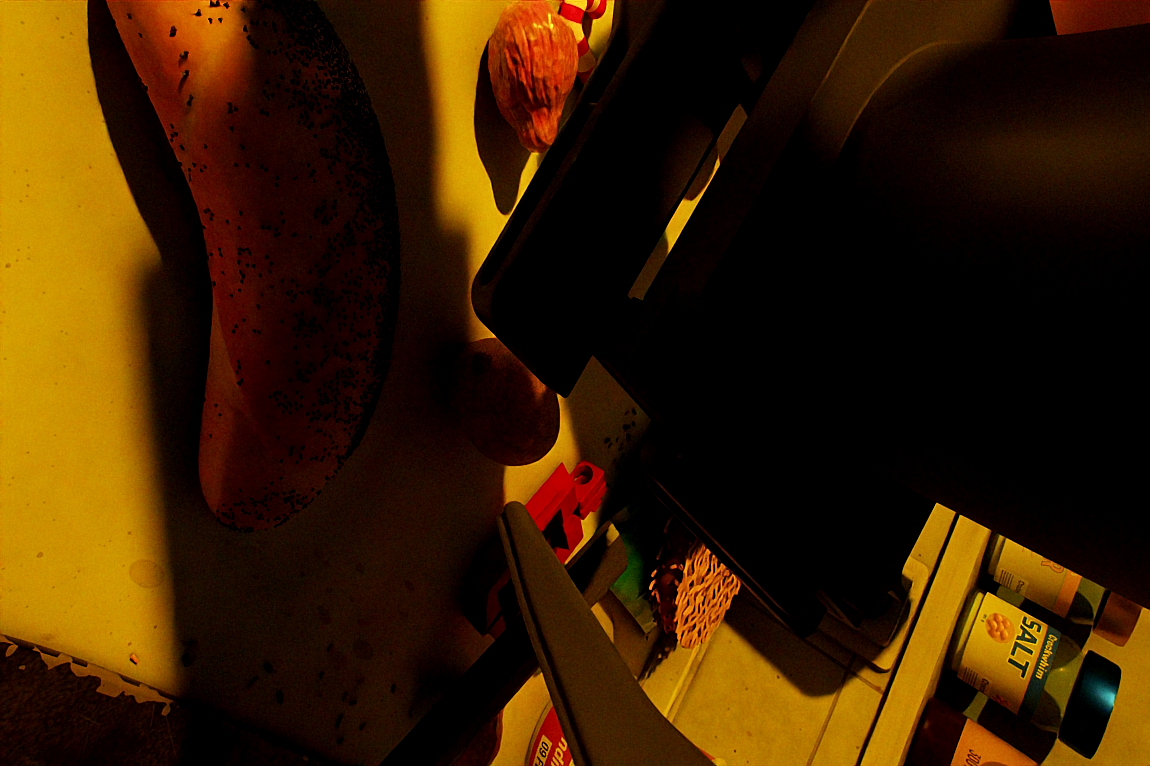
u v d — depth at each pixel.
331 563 0.287
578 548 0.436
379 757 0.345
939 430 0.093
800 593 0.131
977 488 0.092
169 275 0.209
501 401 0.280
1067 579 0.550
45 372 0.192
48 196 0.182
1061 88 0.085
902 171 0.095
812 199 0.103
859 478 0.124
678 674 0.565
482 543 0.362
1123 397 0.073
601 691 0.056
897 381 0.095
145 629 0.234
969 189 0.087
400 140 0.257
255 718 0.279
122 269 0.199
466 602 0.365
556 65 0.263
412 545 0.321
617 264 0.116
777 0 0.115
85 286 0.193
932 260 0.089
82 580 0.214
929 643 0.521
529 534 0.072
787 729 0.531
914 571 0.545
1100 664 0.521
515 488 0.370
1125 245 0.073
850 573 0.136
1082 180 0.078
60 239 0.186
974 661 0.549
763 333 0.103
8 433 0.190
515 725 0.439
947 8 0.110
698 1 0.108
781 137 0.099
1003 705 0.550
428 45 0.256
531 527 0.073
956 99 0.094
